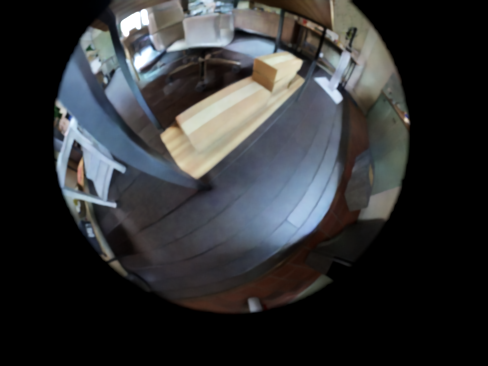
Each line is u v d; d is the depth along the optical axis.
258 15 1.280
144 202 0.442
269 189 0.533
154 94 0.849
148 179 0.519
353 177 0.456
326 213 0.404
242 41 1.558
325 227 0.342
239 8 1.417
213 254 0.331
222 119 0.370
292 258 0.259
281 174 0.570
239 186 0.541
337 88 1.148
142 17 1.084
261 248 0.354
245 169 0.583
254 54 1.231
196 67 1.036
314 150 0.636
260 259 0.303
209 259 0.305
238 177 0.563
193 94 0.830
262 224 0.438
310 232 0.358
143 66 1.098
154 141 0.637
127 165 0.502
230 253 0.341
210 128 0.353
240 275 0.218
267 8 1.168
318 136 0.689
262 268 0.249
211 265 0.274
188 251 0.323
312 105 0.839
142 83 0.969
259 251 0.343
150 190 0.488
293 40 1.408
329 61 1.225
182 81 0.917
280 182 0.549
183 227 0.410
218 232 0.416
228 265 0.282
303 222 0.413
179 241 0.355
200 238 0.387
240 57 1.162
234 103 0.403
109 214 0.255
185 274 0.175
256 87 0.451
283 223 0.430
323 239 0.280
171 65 1.107
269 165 0.596
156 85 0.916
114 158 0.537
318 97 0.912
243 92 0.432
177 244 0.339
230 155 0.618
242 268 0.264
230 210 0.481
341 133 0.717
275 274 0.183
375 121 0.525
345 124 0.777
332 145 0.655
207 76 0.944
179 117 0.371
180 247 0.330
